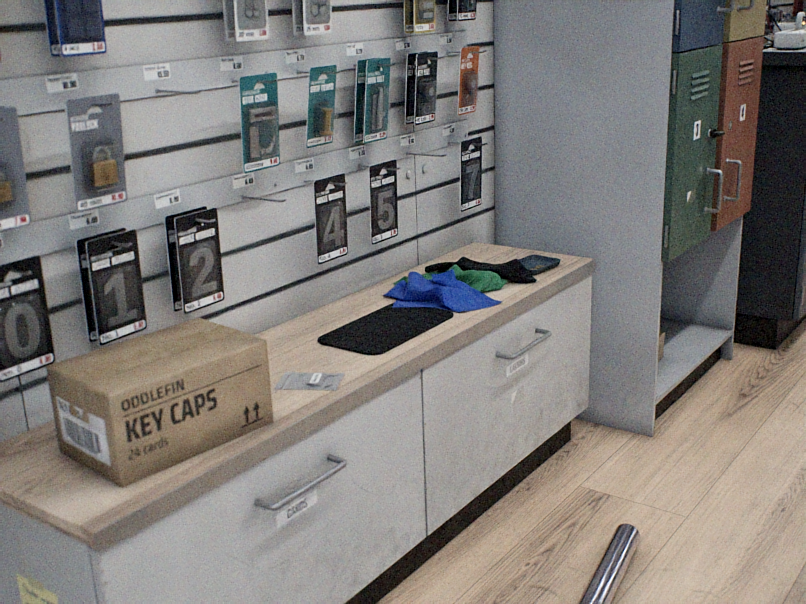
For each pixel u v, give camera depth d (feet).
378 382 5.118
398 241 6.907
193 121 5.187
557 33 7.186
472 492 6.202
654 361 7.463
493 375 6.183
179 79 5.048
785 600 5.607
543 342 6.698
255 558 4.558
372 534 5.336
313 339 5.710
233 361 4.368
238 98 5.427
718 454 7.346
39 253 4.535
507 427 6.458
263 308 5.867
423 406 5.562
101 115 4.464
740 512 6.542
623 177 7.193
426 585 5.875
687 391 8.482
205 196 5.324
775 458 7.252
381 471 5.310
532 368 6.623
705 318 9.157
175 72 5.019
